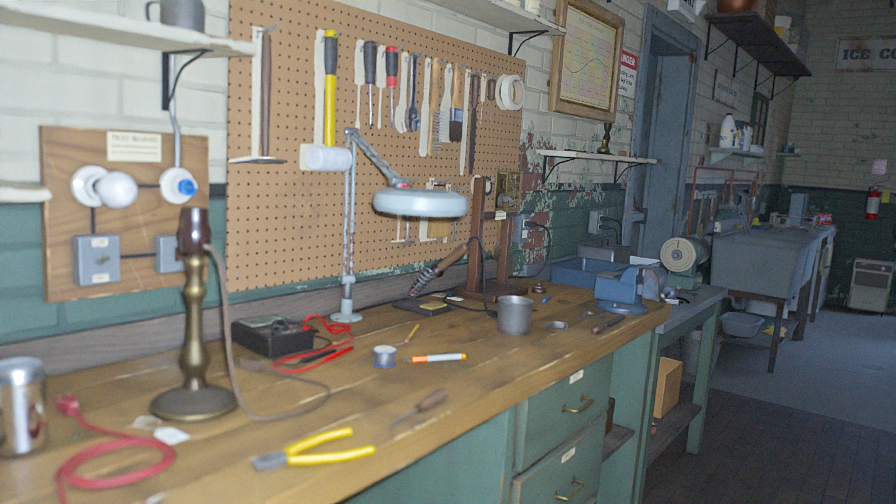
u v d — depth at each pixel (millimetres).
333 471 852
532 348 1456
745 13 3758
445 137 1915
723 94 4470
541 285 2075
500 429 1323
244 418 990
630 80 3078
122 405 1005
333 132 1487
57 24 953
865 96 6540
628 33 2987
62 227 1079
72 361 1127
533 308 1826
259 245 1421
